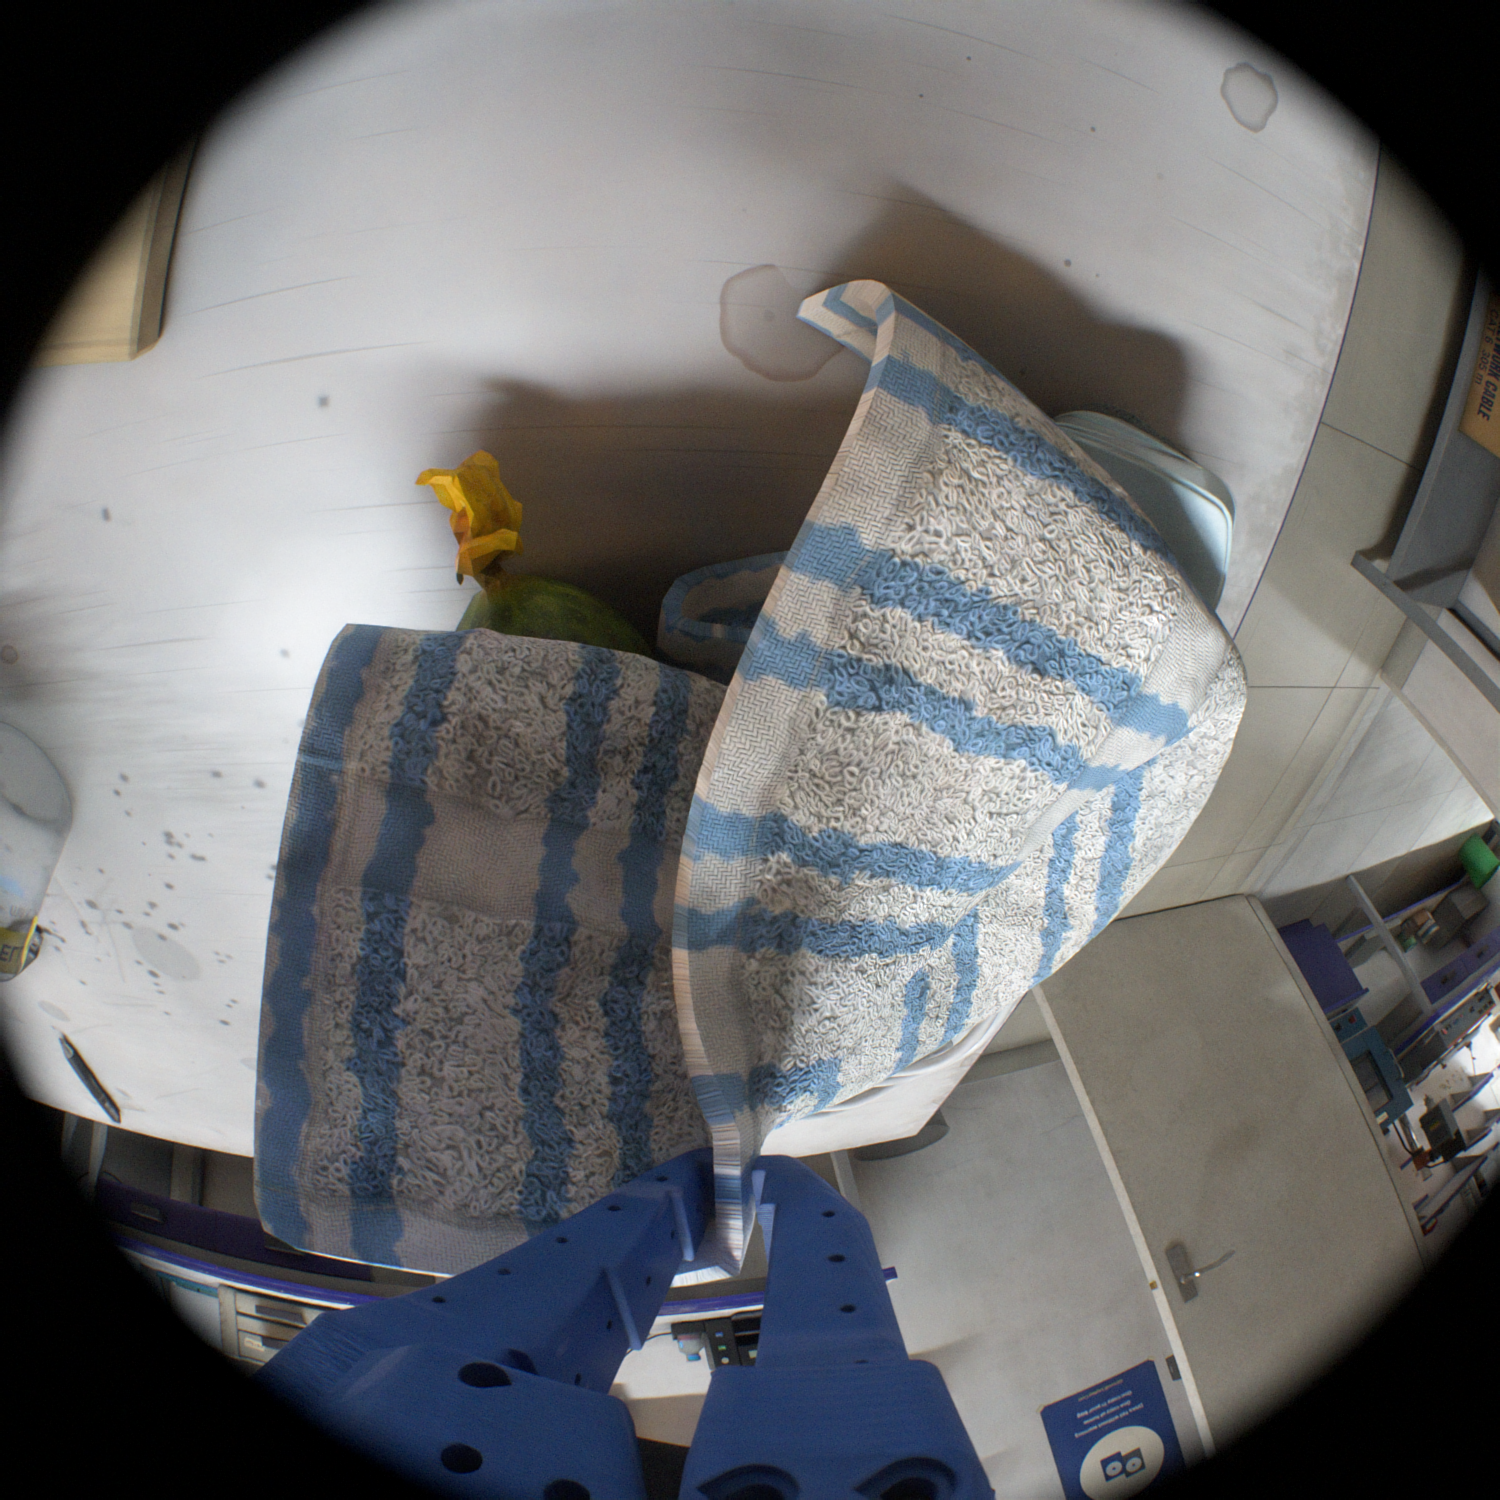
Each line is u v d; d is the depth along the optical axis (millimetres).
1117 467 130
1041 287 132
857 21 89
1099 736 117
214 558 130
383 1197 80
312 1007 92
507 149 96
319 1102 85
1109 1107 1486
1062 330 139
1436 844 2594
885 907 123
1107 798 172
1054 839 182
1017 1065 2371
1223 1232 1215
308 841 99
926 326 99
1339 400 986
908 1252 1834
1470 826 2670
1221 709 126
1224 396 155
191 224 81
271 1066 84
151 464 110
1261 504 179
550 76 87
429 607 154
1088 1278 1751
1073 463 105
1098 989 1751
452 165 95
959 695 109
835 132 105
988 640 106
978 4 86
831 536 95
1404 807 2144
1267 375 152
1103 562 106
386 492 134
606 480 145
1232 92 97
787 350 134
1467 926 2832
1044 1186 2018
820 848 114
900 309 96
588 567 157
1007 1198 1985
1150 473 127
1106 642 109
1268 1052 1622
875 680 105
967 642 105
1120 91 100
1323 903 2458
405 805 106
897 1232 1885
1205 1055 1611
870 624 101
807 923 116
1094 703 113
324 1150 80
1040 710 112
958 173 113
